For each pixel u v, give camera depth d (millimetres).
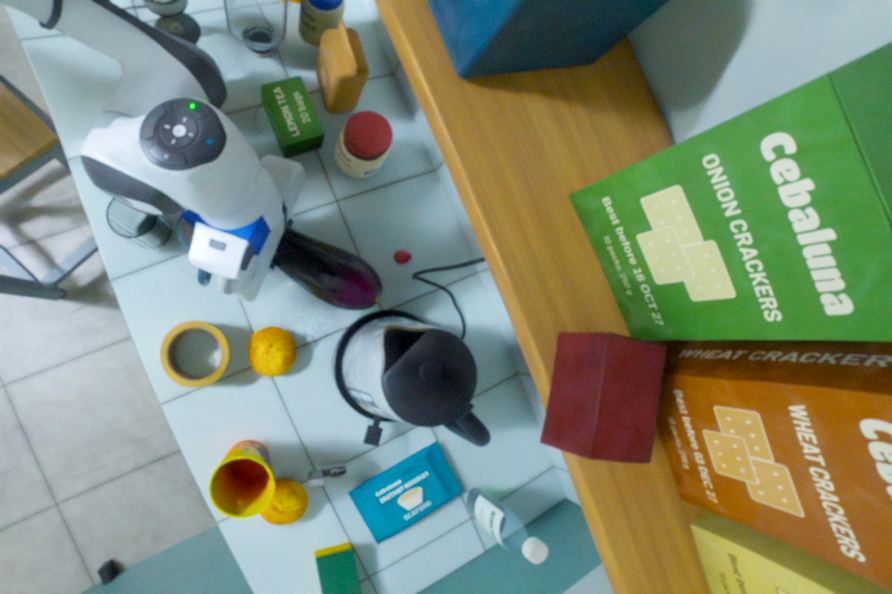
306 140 649
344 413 676
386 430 694
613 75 338
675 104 344
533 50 273
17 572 1111
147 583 1053
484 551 727
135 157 341
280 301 663
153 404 1275
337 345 665
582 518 716
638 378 247
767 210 186
